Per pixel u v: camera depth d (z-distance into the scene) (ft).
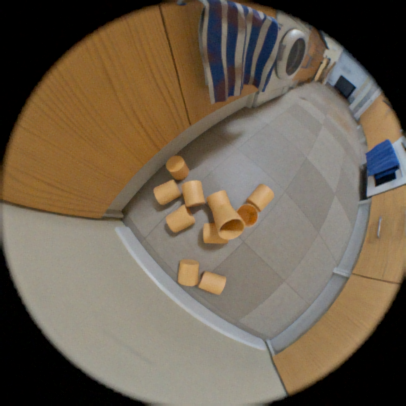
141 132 0.857
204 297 1.391
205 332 0.898
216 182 1.655
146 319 0.638
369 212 0.965
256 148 1.719
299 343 0.556
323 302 0.974
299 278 1.329
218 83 0.714
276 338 1.048
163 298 1.055
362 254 0.726
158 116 0.848
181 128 1.193
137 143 0.918
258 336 1.153
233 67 0.579
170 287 1.272
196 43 0.320
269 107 1.904
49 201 0.389
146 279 1.126
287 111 1.880
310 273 1.320
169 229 1.582
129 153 0.929
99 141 0.586
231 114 1.877
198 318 1.075
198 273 1.340
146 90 0.547
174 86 0.667
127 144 0.837
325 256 1.337
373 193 0.861
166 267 1.494
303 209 1.514
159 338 0.520
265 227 1.514
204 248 1.517
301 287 1.291
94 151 0.604
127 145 0.844
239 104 1.745
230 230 1.244
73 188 0.598
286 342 0.806
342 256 1.271
